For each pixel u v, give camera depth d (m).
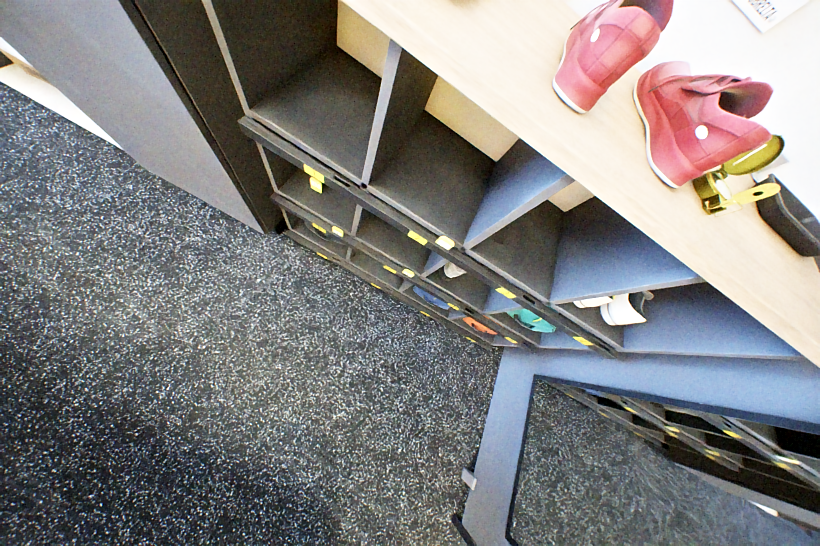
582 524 0.607
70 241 0.828
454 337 1.231
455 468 1.041
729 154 0.268
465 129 0.657
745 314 0.484
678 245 0.300
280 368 0.929
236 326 0.920
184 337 0.856
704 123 0.276
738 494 0.440
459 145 0.662
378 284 1.078
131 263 0.867
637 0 0.252
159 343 0.828
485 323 0.879
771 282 0.345
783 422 0.438
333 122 0.535
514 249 0.613
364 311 1.110
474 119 0.625
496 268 0.577
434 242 0.562
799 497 0.391
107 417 0.735
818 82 0.378
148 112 0.504
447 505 0.986
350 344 1.045
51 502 0.653
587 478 0.647
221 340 0.891
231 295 0.945
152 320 0.840
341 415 0.952
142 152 0.743
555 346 0.842
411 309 1.195
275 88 0.506
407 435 1.014
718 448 0.485
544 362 0.980
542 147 0.271
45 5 0.357
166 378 0.807
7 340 0.712
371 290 1.153
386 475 0.943
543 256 0.644
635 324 0.653
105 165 0.930
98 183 0.905
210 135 0.504
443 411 1.097
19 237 0.787
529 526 0.708
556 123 0.264
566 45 0.326
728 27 0.371
